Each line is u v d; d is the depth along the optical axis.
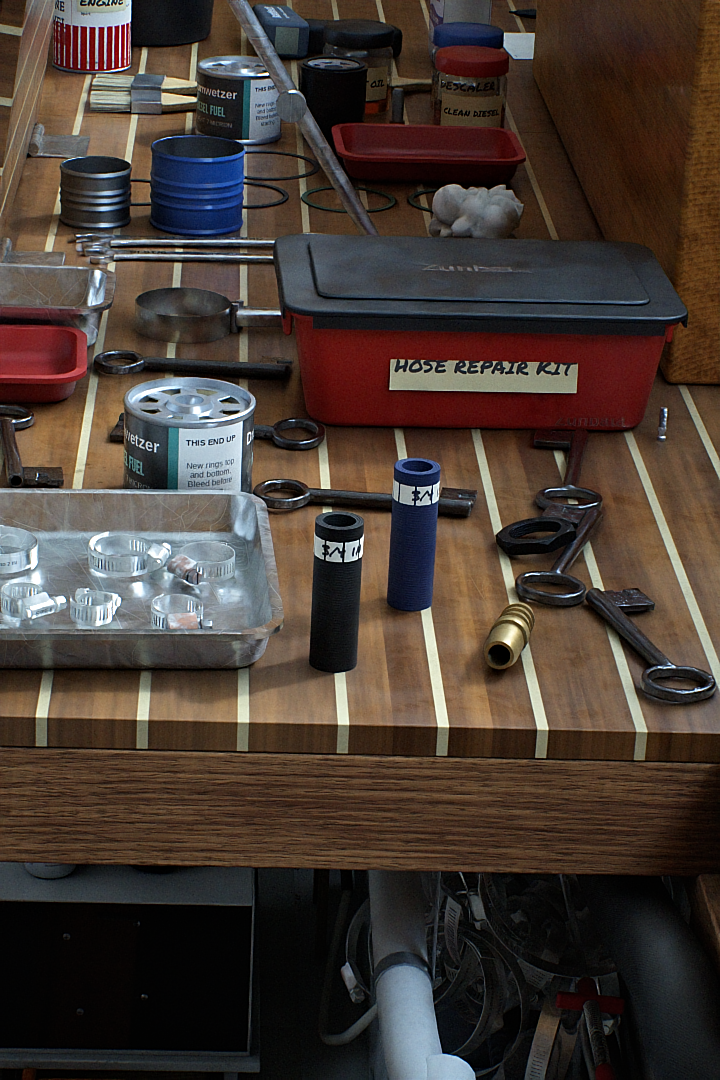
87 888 2.921
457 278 1.952
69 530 1.726
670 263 2.049
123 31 2.927
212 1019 2.961
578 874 1.670
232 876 2.960
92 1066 2.964
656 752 1.517
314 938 3.340
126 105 2.769
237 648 1.546
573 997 1.696
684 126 2.004
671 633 1.636
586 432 1.928
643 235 2.184
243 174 2.390
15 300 2.137
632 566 1.730
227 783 1.513
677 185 2.027
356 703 1.527
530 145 2.727
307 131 2.129
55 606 1.605
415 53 3.097
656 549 1.758
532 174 2.622
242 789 1.515
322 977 3.251
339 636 1.554
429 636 1.615
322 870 3.242
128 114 2.767
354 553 1.537
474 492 1.816
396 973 1.594
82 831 1.522
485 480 1.858
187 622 1.583
